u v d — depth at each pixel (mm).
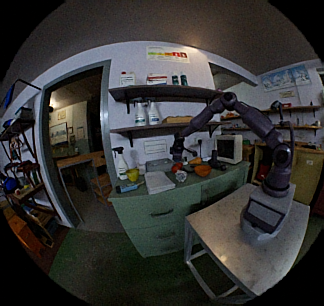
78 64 589
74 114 1917
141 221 499
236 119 2203
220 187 626
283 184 158
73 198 1445
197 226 334
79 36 317
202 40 736
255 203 218
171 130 931
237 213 337
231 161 719
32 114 445
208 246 220
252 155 1835
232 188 669
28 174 331
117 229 948
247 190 480
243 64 1035
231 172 613
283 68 551
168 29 590
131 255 585
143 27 525
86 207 1279
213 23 422
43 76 406
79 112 1957
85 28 263
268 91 1111
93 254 451
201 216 390
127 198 455
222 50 853
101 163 1371
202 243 259
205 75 964
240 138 692
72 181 1951
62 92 1131
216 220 341
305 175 386
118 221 1105
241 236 208
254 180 1478
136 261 516
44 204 556
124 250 637
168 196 521
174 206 539
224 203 440
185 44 845
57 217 631
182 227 581
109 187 1693
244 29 338
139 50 753
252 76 1227
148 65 805
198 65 930
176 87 681
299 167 519
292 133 213
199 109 981
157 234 539
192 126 443
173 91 758
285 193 144
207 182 563
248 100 1696
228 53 883
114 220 1113
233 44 665
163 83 709
